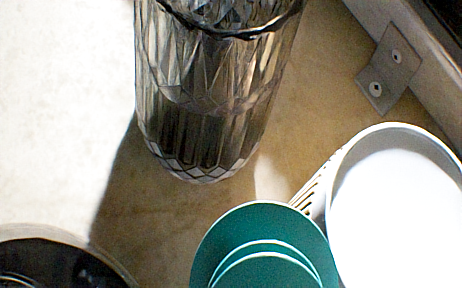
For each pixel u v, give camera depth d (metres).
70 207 0.322
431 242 0.225
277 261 0.106
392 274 0.219
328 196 0.224
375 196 0.229
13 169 0.325
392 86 0.373
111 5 0.373
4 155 0.327
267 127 0.358
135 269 0.316
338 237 0.221
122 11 0.372
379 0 0.351
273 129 0.358
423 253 0.223
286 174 0.348
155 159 0.340
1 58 0.348
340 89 0.375
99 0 0.373
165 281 0.316
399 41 0.349
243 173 0.345
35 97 0.343
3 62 0.348
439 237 0.227
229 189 0.340
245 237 0.117
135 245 0.320
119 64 0.358
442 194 0.234
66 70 0.352
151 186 0.334
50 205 0.321
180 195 0.334
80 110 0.344
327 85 0.375
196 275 0.121
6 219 0.315
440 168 0.238
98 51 0.359
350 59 0.384
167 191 0.334
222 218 0.119
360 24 0.396
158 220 0.327
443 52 0.327
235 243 0.117
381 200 0.229
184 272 0.319
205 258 0.120
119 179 0.332
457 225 0.230
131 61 0.360
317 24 0.390
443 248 0.225
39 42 0.356
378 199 0.229
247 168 0.346
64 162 0.331
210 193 0.337
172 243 0.324
